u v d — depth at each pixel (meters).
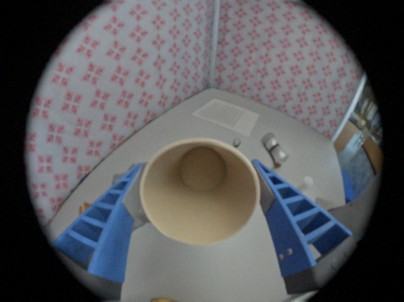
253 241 0.341
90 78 0.308
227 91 1.125
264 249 0.317
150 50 0.476
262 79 0.884
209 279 0.254
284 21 0.445
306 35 0.424
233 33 0.719
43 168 0.214
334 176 0.515
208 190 0.167
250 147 0.638
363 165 0.721
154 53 0.508
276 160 0.542
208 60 0.958
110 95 0.438
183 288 0.227
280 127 0.793
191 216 0.114
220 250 0.325
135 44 0.395
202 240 0.085
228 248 0.329
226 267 0.283
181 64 0.728
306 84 0.686
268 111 0.934
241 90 1.047
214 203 0.133
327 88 0.577
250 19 0.566
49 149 0.238
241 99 1.032
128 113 0.576
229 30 0.714
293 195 0.062
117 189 0.069
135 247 0.302
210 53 0.923
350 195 0.765
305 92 0.730
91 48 0.235
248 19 0.573
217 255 0.313
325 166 0.570
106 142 0.516
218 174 0.165
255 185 0.076
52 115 0.215
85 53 0.226
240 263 0.290
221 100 0.982
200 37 0.706
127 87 0.496
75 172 0.391
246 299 0.191
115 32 0.270
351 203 0.217
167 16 0.401
